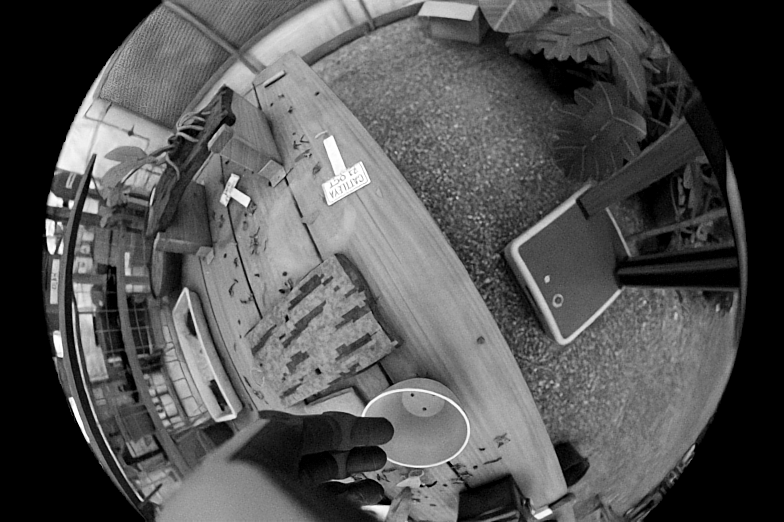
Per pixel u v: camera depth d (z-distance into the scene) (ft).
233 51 2.588
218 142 0.600
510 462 0.643
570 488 2.289
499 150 3.329
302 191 0.931
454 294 0.757
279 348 0.851
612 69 0.954
